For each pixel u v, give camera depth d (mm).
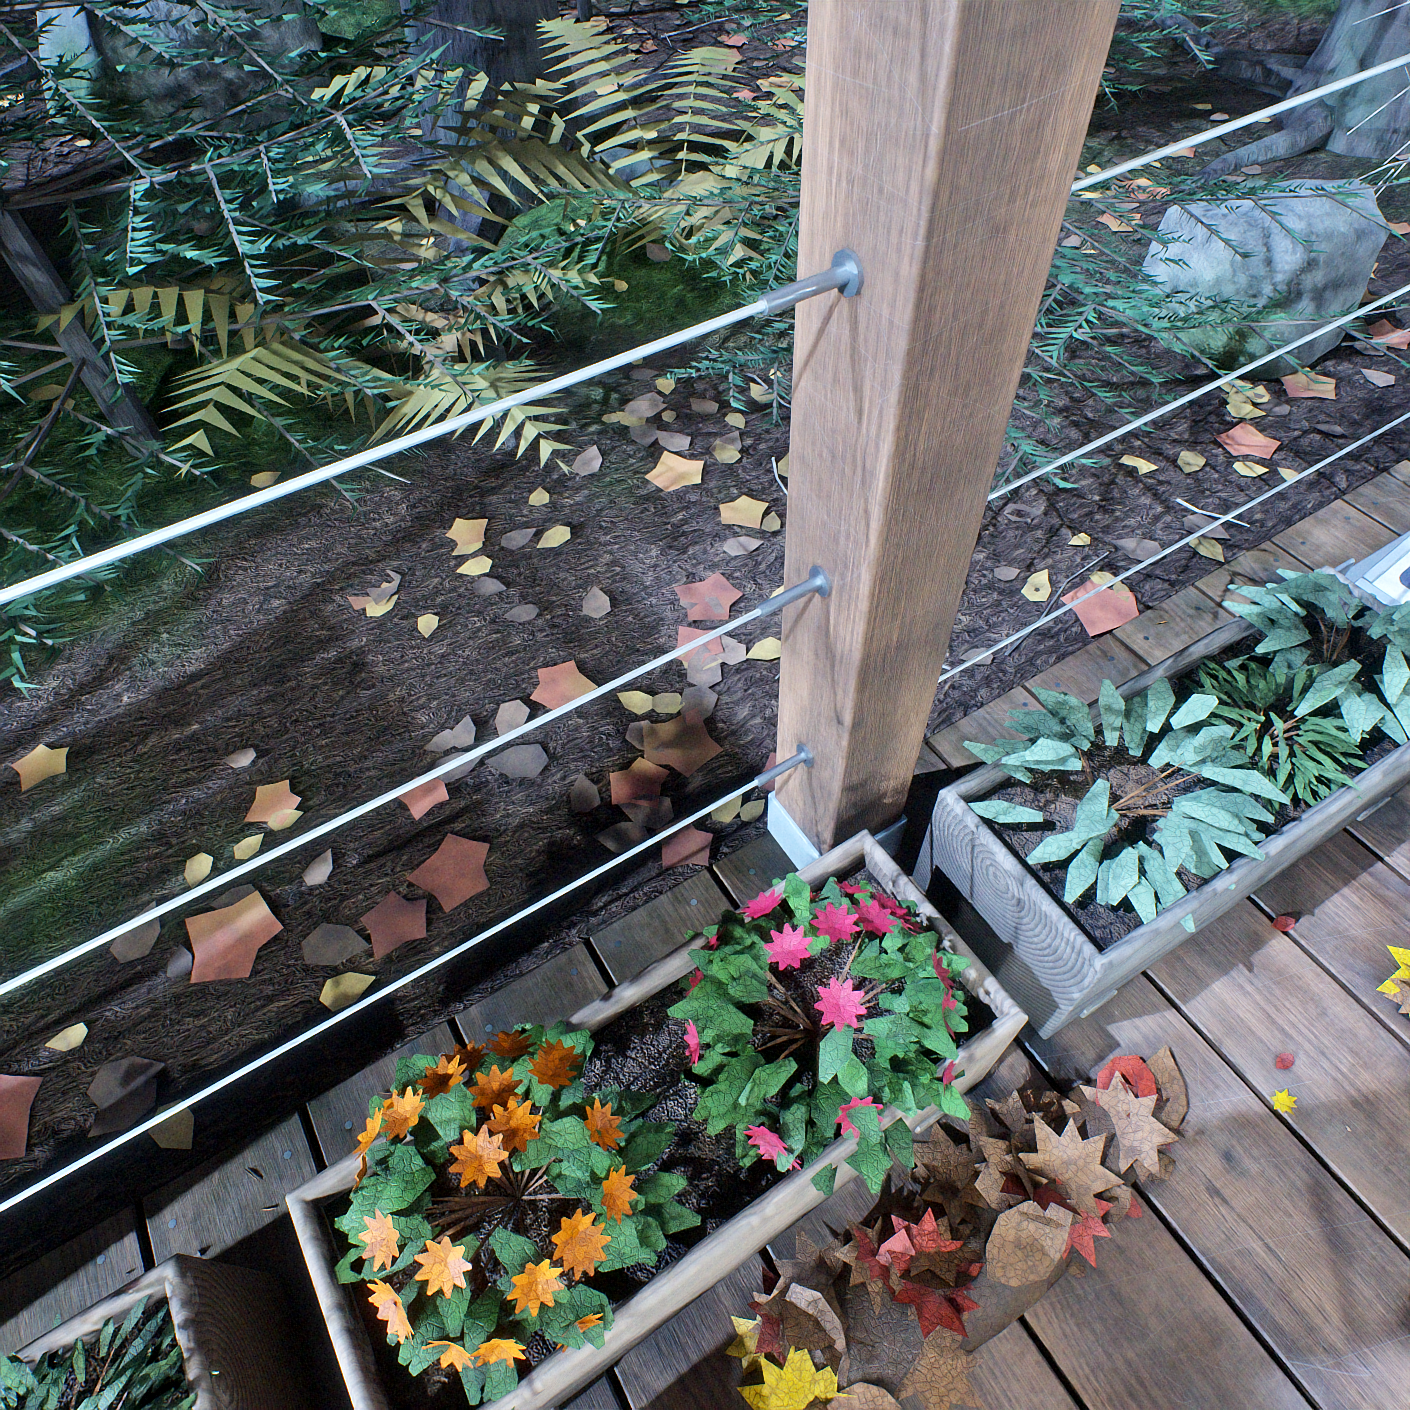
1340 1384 673
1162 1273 717
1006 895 765
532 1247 518
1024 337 472
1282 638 833
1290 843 751
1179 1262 721
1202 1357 685
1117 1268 720
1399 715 797
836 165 413
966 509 557
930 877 883
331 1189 626
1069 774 823
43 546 863
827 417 513
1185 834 679
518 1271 512
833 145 409
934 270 404
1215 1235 731
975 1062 671
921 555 565
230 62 807
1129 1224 737
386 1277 613
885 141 380
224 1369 583
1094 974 698
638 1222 596
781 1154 611
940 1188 735
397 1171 584
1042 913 726
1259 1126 776
